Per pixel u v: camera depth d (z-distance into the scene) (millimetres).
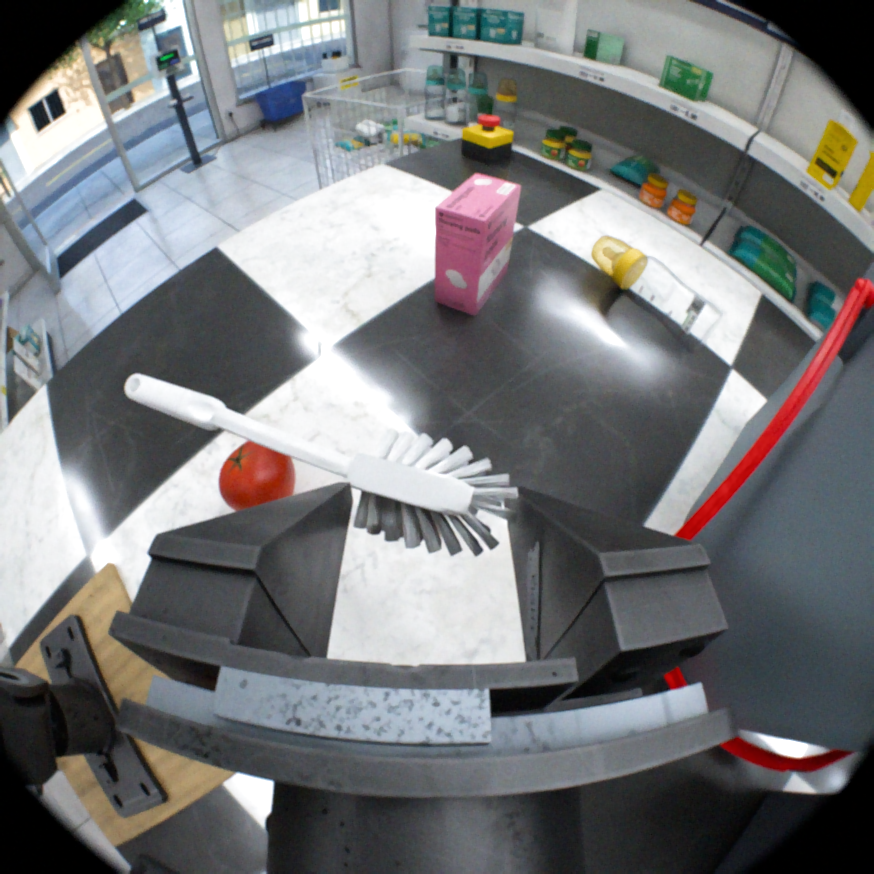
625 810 194
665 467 333
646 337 407
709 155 670
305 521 96
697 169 725
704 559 66
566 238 492
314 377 377
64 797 564
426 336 401
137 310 440
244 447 287
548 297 431
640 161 734
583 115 833
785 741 196
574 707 67
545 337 402
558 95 828
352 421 354
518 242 482
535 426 352
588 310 424
